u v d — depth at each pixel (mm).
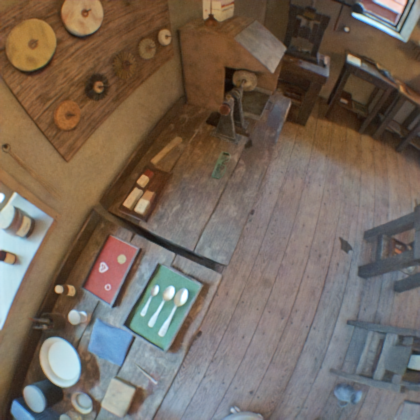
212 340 1431
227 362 1359
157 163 1000
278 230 1779
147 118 967
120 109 763
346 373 1080
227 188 956
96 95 561
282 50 903
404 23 1222
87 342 683
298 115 2197
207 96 1088
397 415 570
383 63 1668
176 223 890
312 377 1270
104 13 426
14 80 314
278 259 1678
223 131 1044
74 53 429
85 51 458
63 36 365
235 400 1227
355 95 2262
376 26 1342
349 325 1402
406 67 1513
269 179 1986
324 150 2151
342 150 2161
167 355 678
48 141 518
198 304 759
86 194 784
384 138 2297
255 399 1224
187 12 784
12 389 488
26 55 289
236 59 818
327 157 2111
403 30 1285
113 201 936
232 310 1523
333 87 2257
